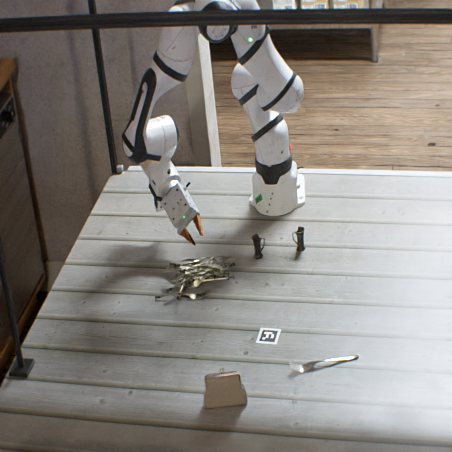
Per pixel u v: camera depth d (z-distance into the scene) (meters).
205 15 2.333
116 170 4.094
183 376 3.208
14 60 4.467
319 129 5.734
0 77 4.352
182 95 4.432
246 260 3.589
